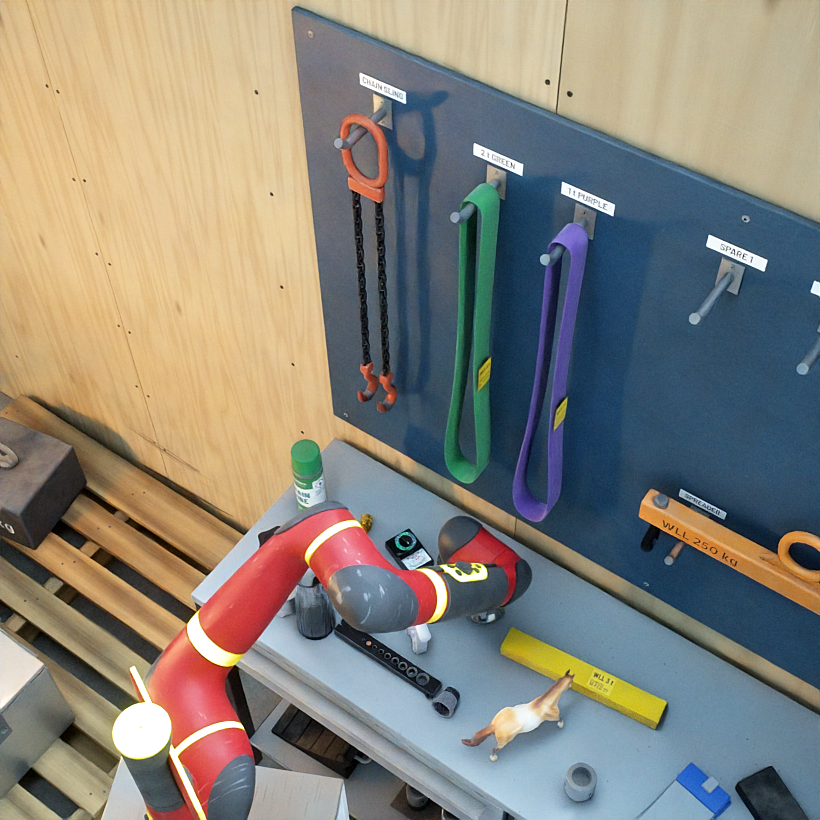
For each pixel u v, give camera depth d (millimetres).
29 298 3370
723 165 1627
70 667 3422
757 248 1669
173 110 2324
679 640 2457
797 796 2255
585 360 2058
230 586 1952
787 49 1454
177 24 2137
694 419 1990
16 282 3349
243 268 2563
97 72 2394
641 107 1644
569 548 2530
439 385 2383
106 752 3242
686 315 1839
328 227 2249
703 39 1515
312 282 2437
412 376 2420
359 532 1884
